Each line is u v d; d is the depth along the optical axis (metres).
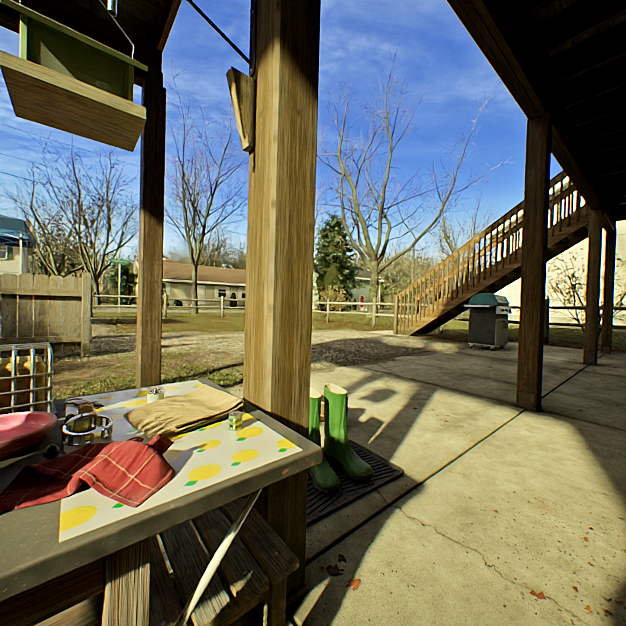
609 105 2.620
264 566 0.567
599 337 9.129
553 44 1.975
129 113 0.661
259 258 0.747
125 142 0.783
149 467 0.349
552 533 1.039
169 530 0.641
